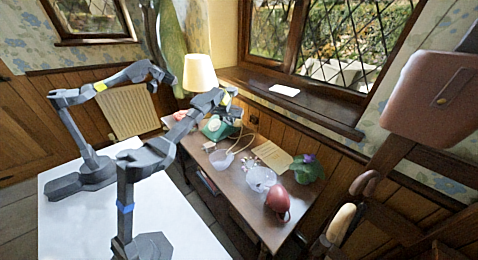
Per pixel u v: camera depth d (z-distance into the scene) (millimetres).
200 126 1016
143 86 1682
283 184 681
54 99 561
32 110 1300
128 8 1400
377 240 673
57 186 689
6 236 1097
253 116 966
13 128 1288
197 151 825
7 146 1311
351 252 806
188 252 560
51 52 1225
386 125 402
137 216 651
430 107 332
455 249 486
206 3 934
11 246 1053
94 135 1663
